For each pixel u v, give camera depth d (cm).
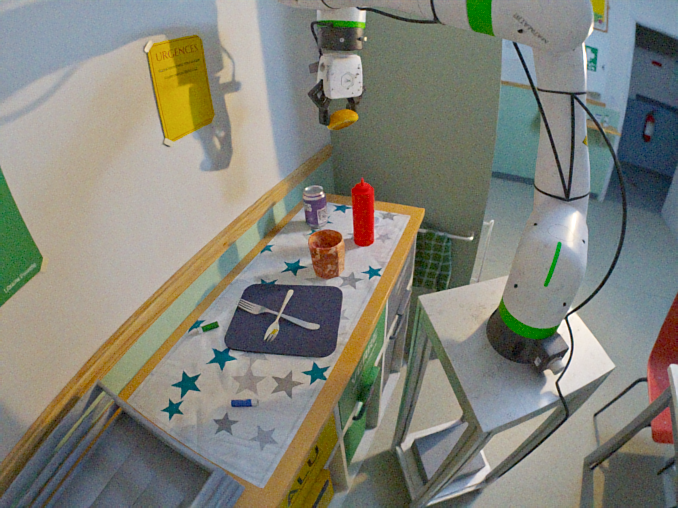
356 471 120.6
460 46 86.8
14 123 29.9
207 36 59.7
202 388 58.1
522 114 287.1
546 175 54.8
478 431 47.6
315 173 121.1
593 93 236.9
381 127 115.1
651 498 73.4
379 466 124.9
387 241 92.6
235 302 77.3
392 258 86.7
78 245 45.5
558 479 101.6
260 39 75.5
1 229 31.3
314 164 116.2
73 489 35.8
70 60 35.0
